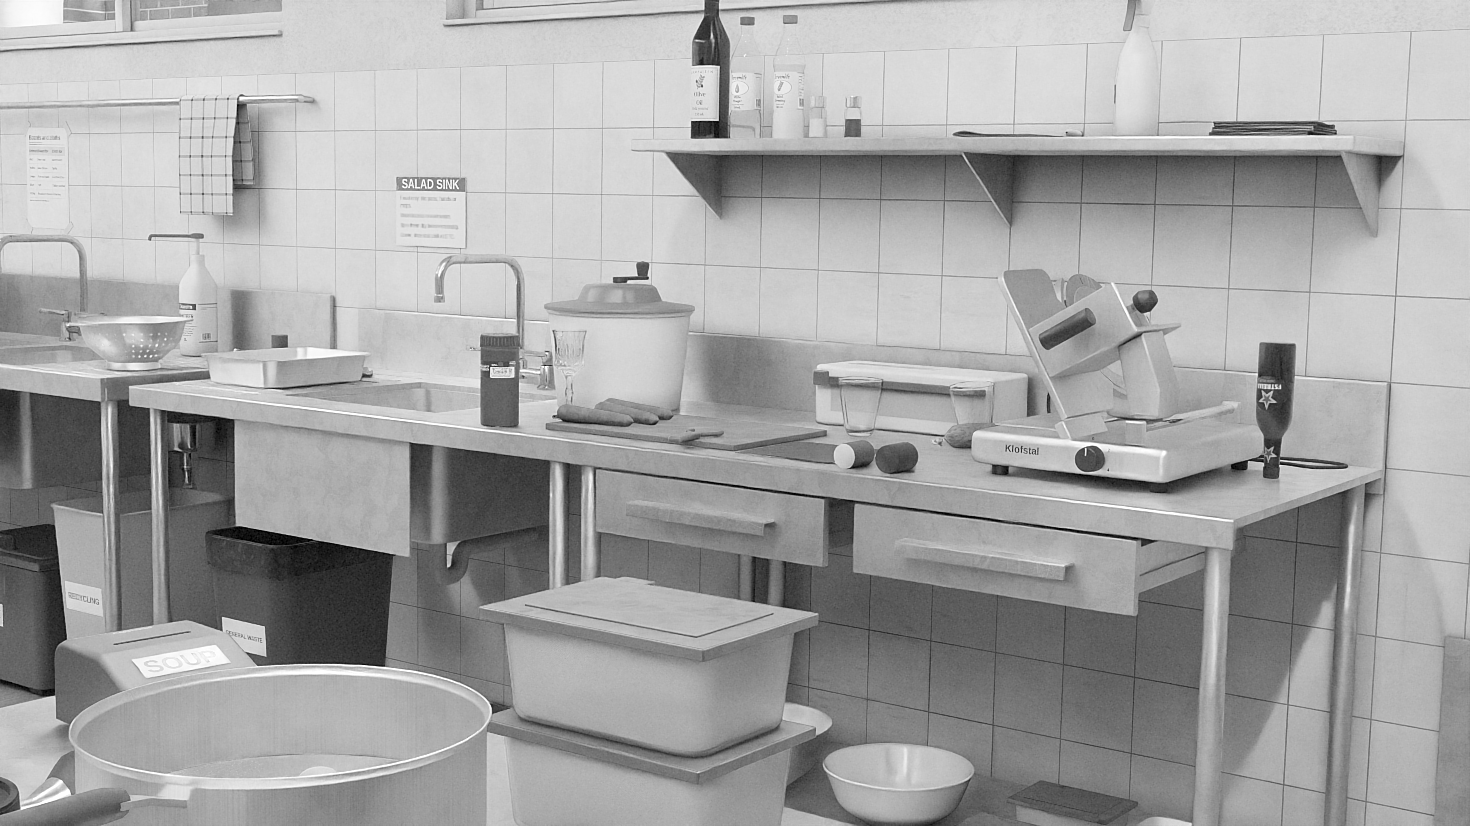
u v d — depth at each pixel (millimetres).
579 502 4344
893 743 3554
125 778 1008
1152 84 3275
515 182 4382
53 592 4880
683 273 4106
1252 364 3350
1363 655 3273
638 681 4280
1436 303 3150
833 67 3829
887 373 3598
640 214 4165
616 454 3341
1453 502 3160
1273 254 3311
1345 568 3218
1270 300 3321
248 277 4985
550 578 3506
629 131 4164
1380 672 3258
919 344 3761
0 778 940
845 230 3844
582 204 4264
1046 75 3546
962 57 3650
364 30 4643
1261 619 3379
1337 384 3246
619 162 4189
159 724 1178
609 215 4219
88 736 1109
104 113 5302
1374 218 3179
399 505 3712
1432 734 3213
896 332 3791
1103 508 2780
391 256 4651
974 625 3738
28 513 5691
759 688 4074
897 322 3788
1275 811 3393
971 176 3659
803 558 3119
